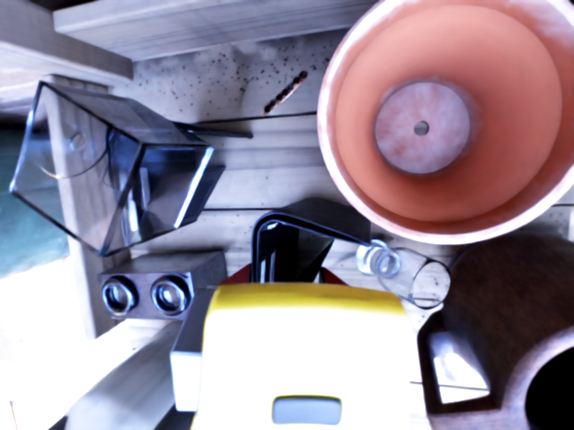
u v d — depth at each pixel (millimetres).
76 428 265
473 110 286
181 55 364
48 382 1845
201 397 97
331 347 95
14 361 1891
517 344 174
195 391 169
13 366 1902
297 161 352
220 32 315
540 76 198
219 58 354
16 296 1785
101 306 382
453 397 354
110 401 280
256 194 371
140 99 387
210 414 96
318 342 95
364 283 357
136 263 373
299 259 371
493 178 232
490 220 200
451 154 306
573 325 156
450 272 285
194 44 344
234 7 264
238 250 389
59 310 1716
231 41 342
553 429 199
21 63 290
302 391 96
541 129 203
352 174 234
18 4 256
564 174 177
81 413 274
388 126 316
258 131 358
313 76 332
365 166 253
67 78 342
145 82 381
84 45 317
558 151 191
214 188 383
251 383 95
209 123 372
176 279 322
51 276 1687
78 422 268
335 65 196
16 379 1917
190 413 245
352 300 101
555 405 223
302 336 94
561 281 189
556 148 194
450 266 306
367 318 97
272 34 329
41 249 811
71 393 1810
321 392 96
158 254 404
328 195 350
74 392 1802
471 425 179
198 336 171
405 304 350
